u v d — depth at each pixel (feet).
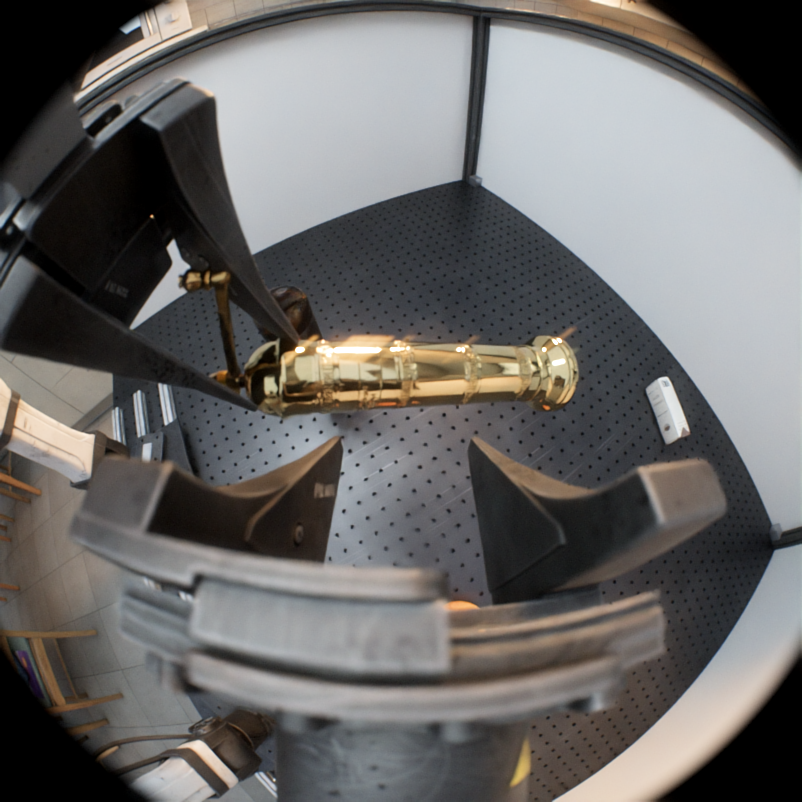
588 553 0.169
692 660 0.936
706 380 1.578
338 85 1.432
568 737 0.881
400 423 1.644
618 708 0.911
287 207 2.109
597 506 0.165
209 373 1.816
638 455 1.512
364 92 1.557
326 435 1.628
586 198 1.775
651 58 0.612
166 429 1.570
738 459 1.431
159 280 0.402
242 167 1.636
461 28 1.232
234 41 0.823
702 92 0.538
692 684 0.850
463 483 1.507
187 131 0.170
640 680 0.966
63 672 2.117
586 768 0.741
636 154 1.211
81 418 4.160
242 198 1.835
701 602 1.094
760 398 1.174
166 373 0.308
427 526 1.429
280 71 1.164
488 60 1.494
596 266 2.067
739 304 1.119
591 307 1.953
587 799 0.528
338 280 2.086
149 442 1.503
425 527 1.427
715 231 1.049
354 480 1.529
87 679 2.243
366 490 1.507
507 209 2.445
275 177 1.842
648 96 0.845
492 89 1.712
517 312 1.930
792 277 0.689
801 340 0.763
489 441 1.589
